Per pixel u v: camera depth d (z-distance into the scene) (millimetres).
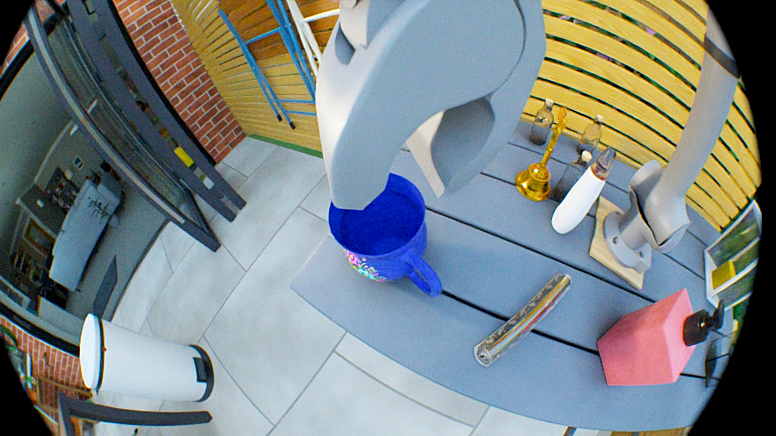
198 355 700
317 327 766
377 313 262
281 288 895
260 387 629
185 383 515
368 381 612
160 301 954
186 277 1032
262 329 790
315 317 793
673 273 118
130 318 895
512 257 261
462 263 276
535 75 63
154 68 892
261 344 748
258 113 1362
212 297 922
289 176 1330
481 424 425
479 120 90
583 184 189
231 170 1568
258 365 691
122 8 402
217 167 1672
